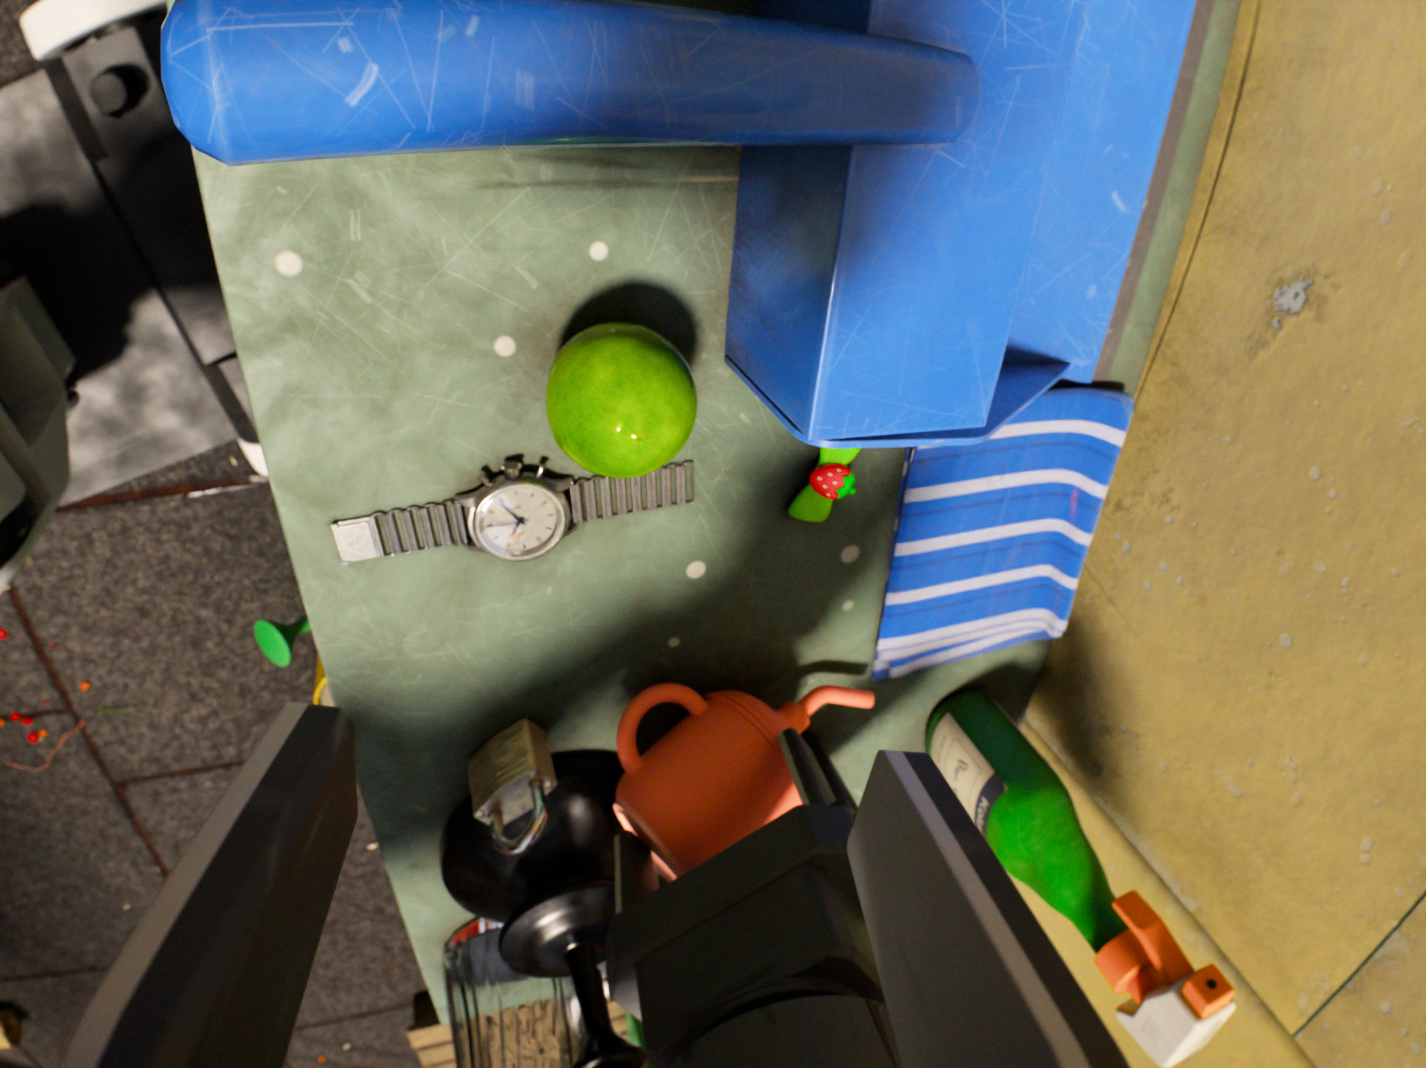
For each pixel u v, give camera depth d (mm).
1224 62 326
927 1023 90
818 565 407
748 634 417
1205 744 403
